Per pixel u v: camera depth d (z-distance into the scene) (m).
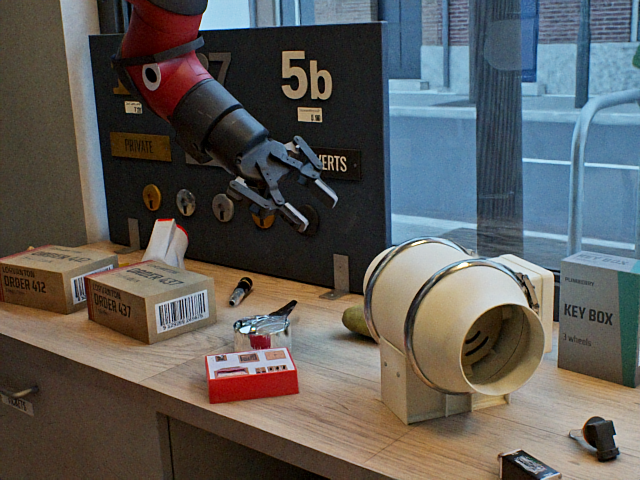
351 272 1.344
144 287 1.195
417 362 0.853
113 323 1.227
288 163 1.057
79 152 1.709
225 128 1.040
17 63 1.775
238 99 1.421
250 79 1.393
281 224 1.421
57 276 1.296
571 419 0.897
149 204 1.629
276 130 1.381
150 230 1.657
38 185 1.828
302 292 1.372
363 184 1.289
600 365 0.991
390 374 0.924
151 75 1.146
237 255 1.509
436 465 0.814
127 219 1.697
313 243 1.383
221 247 1.532
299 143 1.088
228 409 0.954
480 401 0.936
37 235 1.876
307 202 1.372
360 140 1.274
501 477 0.781
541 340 0.830
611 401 0.936
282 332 1.096
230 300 1.306
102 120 1.678
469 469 0.805
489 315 0.888
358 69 1.248
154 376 1.055
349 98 1.270
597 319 0.981
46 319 1.289
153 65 1.029
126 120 1.629
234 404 0.966
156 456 1.068
